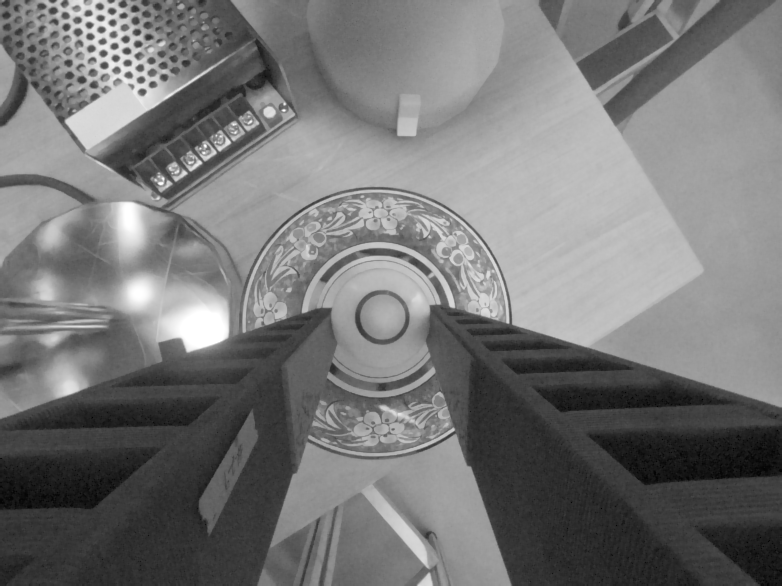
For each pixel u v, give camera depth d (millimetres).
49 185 170
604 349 1078
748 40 1216
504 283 132
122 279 155
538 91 199
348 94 173
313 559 462
